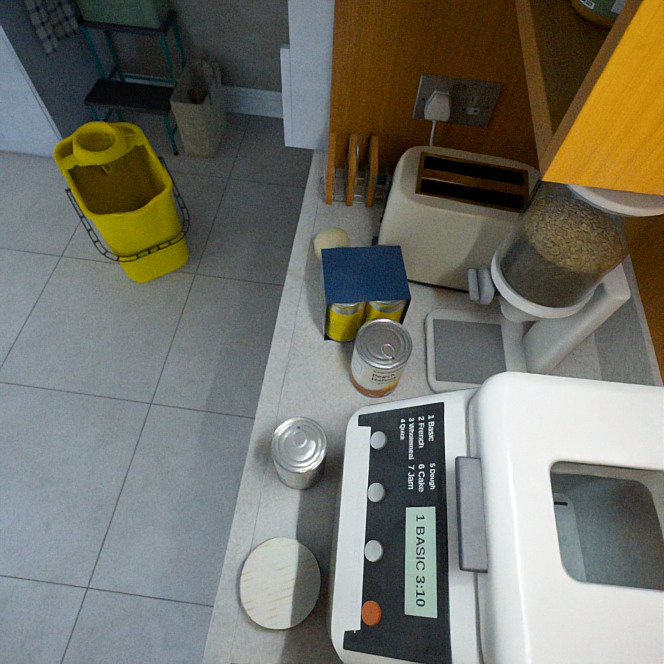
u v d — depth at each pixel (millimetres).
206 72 2283
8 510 1472
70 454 1569
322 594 608
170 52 2302
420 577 397
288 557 600
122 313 1857
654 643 316
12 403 1648
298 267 877
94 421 1630
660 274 694
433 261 801
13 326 1802
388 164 993
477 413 413
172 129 2432
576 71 343
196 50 2276
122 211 2067
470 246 753
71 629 1323
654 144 280
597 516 547
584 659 310
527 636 315
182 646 1316
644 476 399
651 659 312
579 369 798
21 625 1323
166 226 1744
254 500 663
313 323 817
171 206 1708
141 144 1732
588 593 329
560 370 795
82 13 1982
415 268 826
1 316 1822
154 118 2469
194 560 1427
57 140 2118
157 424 1637
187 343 1804
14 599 1353
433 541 404
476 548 356
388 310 714
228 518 1494
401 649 379
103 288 1912
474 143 923
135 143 1729
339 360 783
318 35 826
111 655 1298
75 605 1353
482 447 394
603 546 530
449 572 386
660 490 397
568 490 587
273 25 2130
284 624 563
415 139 932
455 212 709
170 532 1464
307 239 913
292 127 998
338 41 786
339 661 573
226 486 1543
